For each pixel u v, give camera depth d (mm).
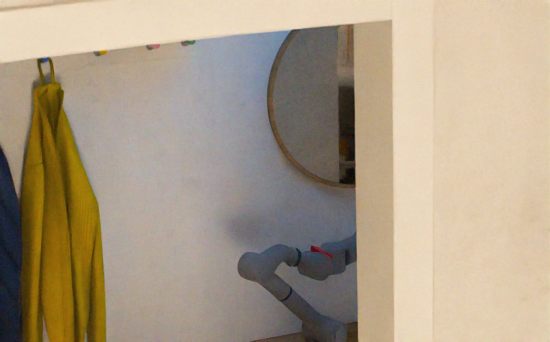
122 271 3642
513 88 1928
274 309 3872
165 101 3563
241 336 3850
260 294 3840
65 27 1615
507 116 1937
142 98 3534
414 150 1869
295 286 3880
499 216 1977
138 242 3639
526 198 1989
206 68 3587
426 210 1903
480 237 1973
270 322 3878
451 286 1975
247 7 1710
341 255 3580
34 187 3334
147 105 3545
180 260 3706
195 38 1693
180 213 3669
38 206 3335
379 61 1858
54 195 3357
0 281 3361
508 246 1999
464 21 1865
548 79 1949
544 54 1935
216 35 1703
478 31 1879
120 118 3523
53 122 3357
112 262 3622
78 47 1629
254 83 3658
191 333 3780
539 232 2015
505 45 1903
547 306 2060
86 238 3415
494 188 1960
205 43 3567
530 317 2052
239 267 3361
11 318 3396
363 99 1926
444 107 1889
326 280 3918
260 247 3800
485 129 1927
